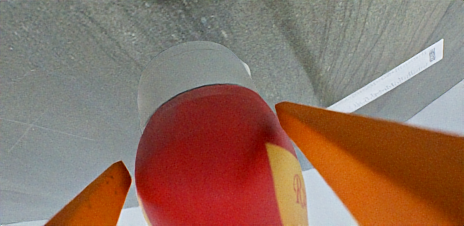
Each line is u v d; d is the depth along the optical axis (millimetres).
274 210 65
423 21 210
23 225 459
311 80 260
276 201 66
